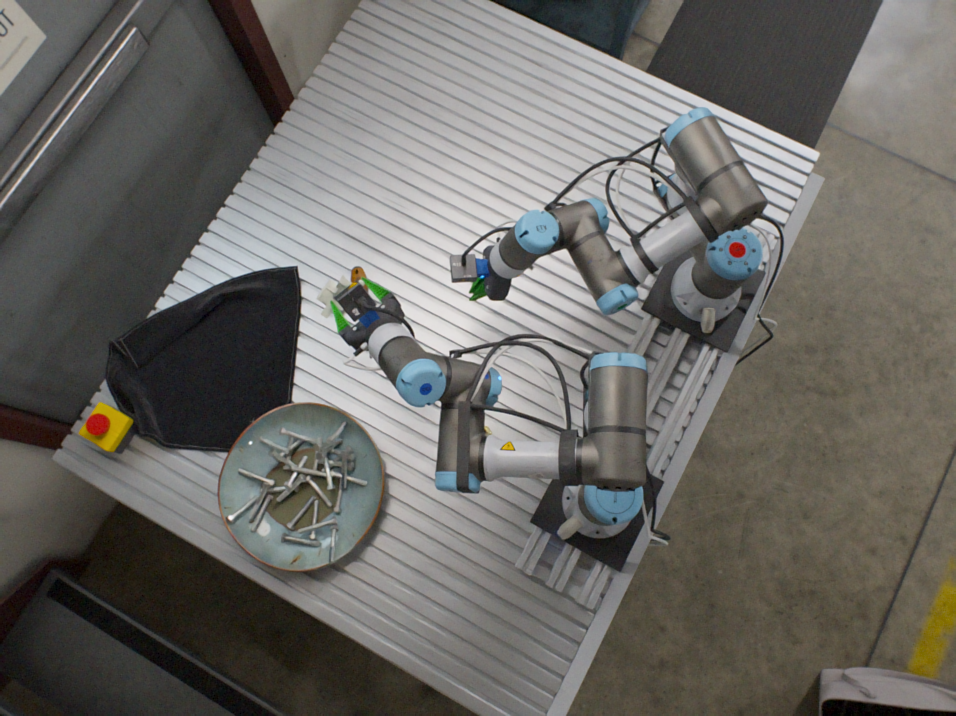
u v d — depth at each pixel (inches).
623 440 37.96
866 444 87.34
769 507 85.78
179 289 59.62
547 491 54.16
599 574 53.19
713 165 41.82
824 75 98.52
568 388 57.86
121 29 54.38
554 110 62.97
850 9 100.82
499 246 46.65
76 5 51.85
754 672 81.67
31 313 62.51
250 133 78.89
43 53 51.34
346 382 57.69
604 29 93.77
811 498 85.97
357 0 80.59
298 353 58.76
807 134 96.54
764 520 85.45
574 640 53.55
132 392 56.45
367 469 55.34
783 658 81.98
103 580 84.73
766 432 87.80
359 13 65.41
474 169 62.10
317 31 76.45
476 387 40.81
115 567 85.05
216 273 59.93
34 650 76.08
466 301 59.11
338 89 64.21
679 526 85.40
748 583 83.86
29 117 52.59
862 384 89.01
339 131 62.74
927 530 84.98
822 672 80.62
